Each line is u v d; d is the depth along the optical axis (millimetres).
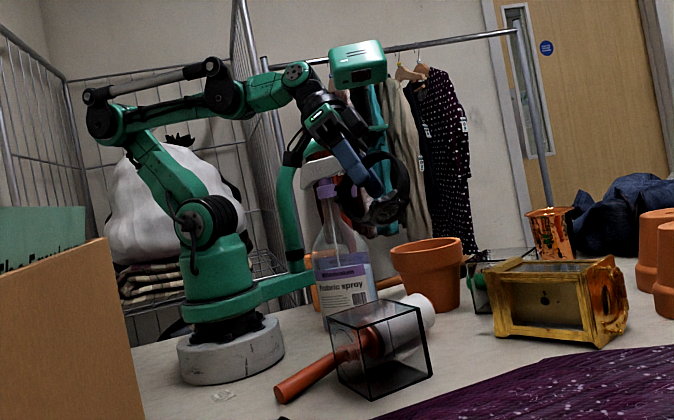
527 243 2516
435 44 2136
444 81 1938
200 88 2243
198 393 658
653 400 405
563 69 2670
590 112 2696
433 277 777
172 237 1487
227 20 2270
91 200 2117
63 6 2141
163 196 732
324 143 582
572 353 558
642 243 705
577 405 421
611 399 419
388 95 1971
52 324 236
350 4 2379
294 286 829
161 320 2198
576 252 1014
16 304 196
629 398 415
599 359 492
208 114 697
